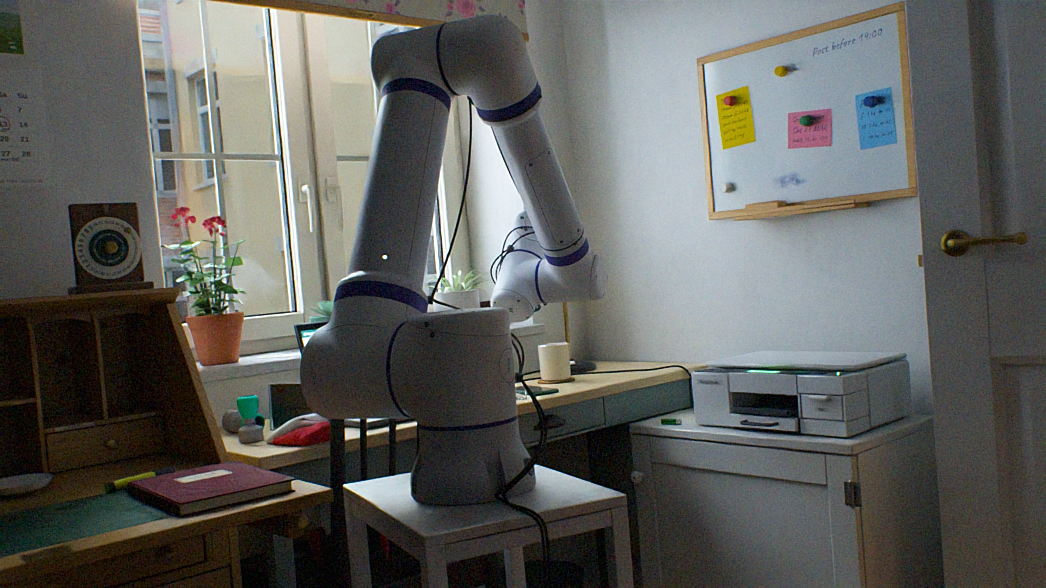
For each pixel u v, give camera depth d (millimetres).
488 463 1421
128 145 2067
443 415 1421
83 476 1710
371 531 2051
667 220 2710
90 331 1840
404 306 1539
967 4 1782
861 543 1922
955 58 1799
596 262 2041
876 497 1963
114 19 2056
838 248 2315
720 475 2167
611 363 2821
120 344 2011
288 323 2579
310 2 2319
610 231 2880
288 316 2580
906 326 2202
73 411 1946
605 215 2890
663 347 2761
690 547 2253
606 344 2933
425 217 1633
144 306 1901
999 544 1820
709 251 2608
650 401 2483
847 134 2257
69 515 1402
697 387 2241
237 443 1908
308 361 1519
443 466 1417
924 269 1858
